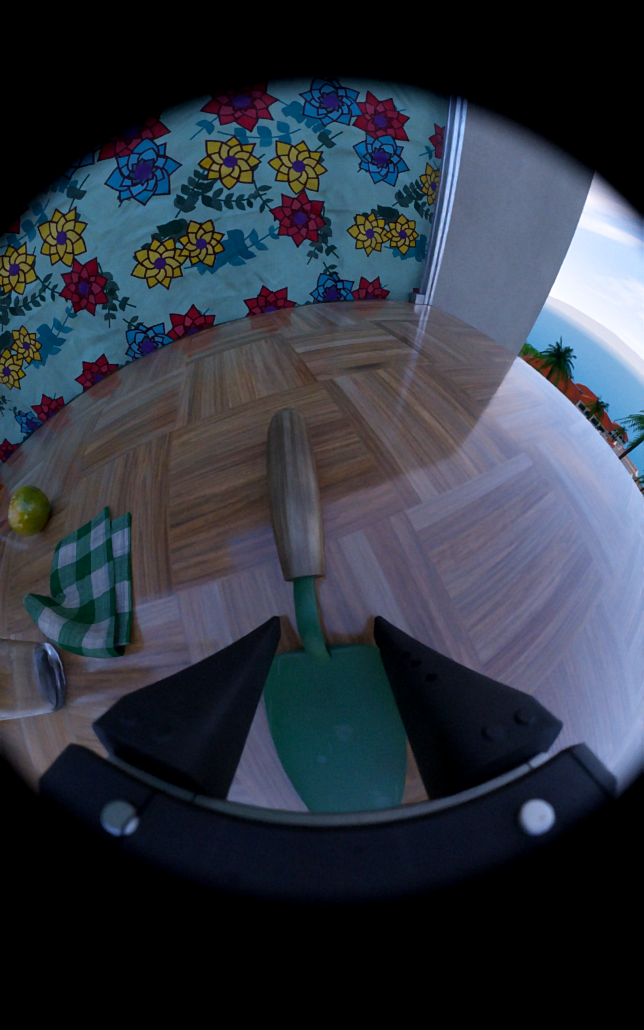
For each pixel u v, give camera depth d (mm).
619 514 124
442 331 308
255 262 263
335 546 127
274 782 56
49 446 201
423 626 102
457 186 160
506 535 125
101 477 158
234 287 294
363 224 244
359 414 182
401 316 339
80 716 51
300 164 116
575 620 87
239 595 113
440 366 233
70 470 167
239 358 247
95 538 123
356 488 146
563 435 181
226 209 157
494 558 118
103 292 170
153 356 301
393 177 149
